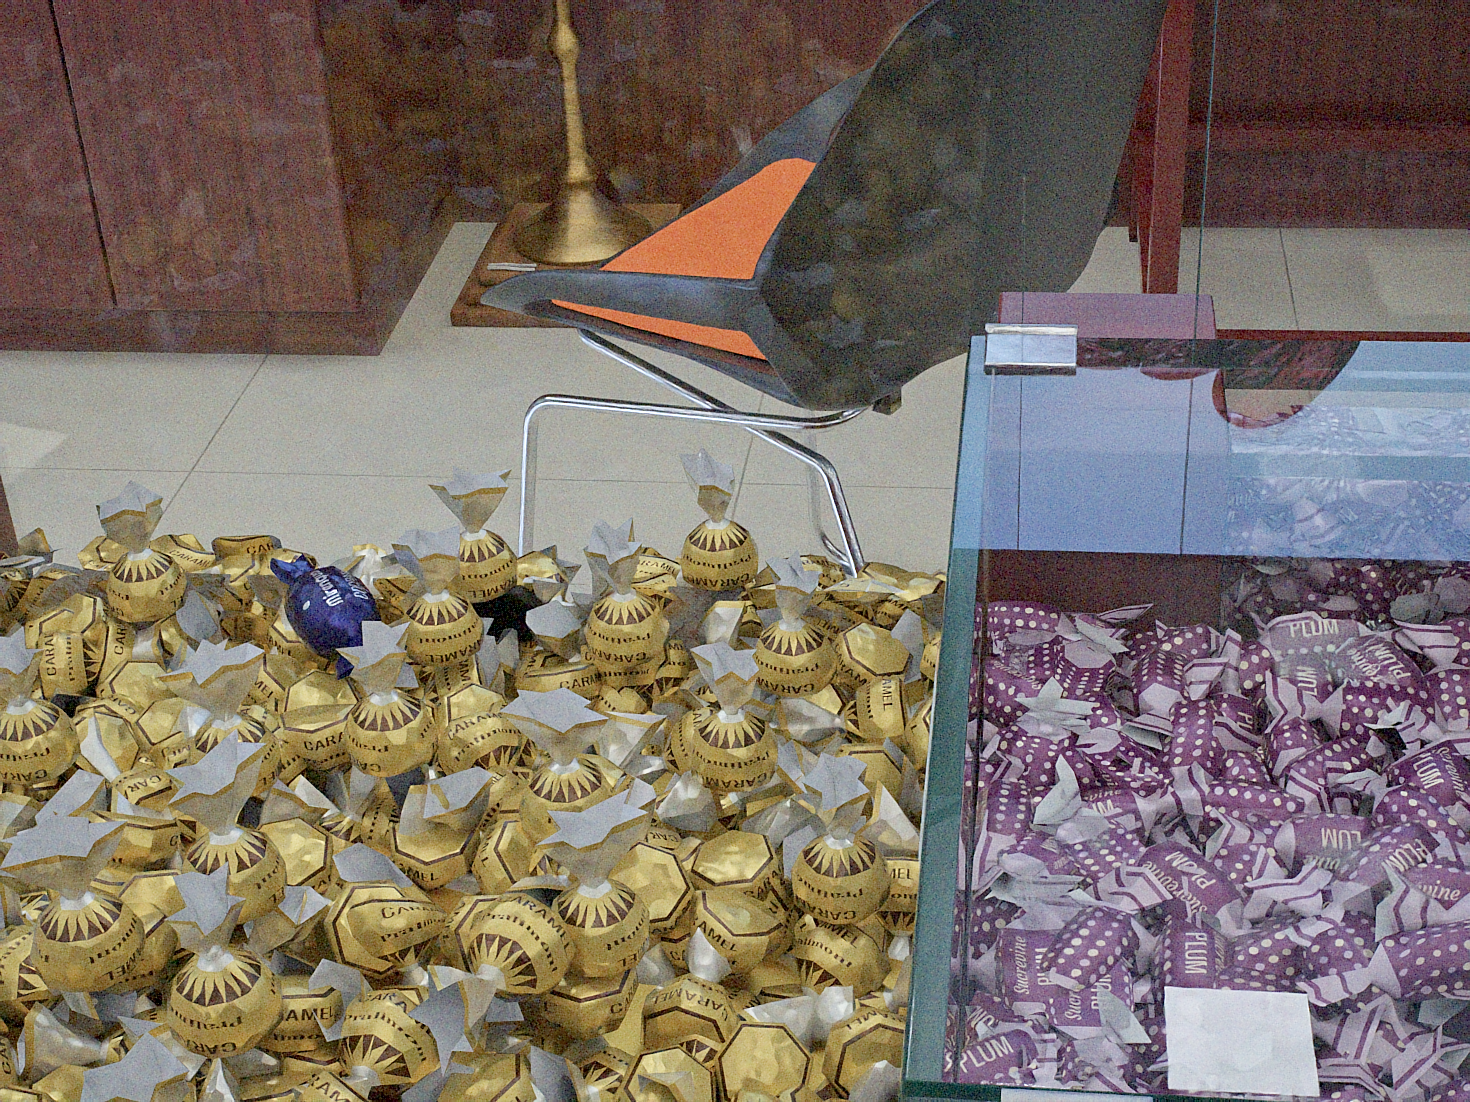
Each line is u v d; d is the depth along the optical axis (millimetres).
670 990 531
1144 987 521
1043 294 696
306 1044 500
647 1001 533
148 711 642
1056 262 1656
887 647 665
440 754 616
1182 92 2203
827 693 667
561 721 552
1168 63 2189
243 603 709
